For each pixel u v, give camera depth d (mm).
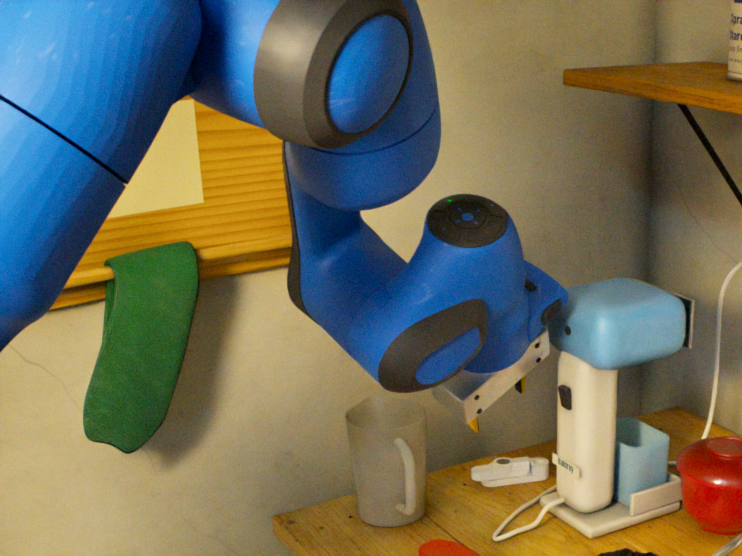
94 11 499
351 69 568
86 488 1247
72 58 498
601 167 1449
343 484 1432
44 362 1165
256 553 1403
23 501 1212
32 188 508
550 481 1343
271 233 1227
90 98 508
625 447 1429
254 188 1195
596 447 1188
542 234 1442
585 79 1215
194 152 1143
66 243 538
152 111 540
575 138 1410
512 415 1534
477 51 1289
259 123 609
